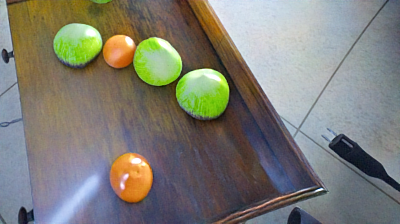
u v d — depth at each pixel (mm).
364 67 716
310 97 672
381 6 812
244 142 523
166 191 480
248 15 789
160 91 568
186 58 607
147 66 524
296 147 463
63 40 550
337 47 743
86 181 485
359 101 672
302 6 808
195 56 610
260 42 745
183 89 515
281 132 478
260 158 510
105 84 573
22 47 613
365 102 671
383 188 590
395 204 581
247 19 782
